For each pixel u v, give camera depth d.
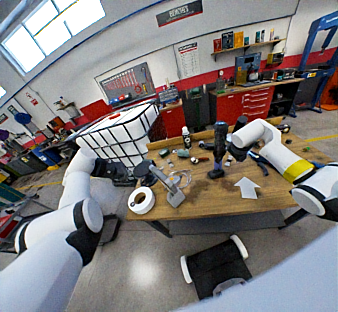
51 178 3.220
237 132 0.358
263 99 1.948
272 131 0.310
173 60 2.091
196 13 1.565
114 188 2.021
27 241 0.136
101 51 1.973
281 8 1.389
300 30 1.534
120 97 2.471
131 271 0.987
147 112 1.394
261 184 0.513
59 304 0.083
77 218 0.170
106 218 1.494
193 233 0.990
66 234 0.151
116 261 1.086
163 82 2.386
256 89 1.841
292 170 0.250
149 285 0.873
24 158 3.431
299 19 1.445
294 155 0.259
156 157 0.952
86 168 0.362
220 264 0.751
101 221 0.220
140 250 1.123
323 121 1.818
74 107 2.765
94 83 2.400
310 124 1.866
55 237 0.137
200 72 2.219
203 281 0.714
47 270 0.093
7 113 2.846
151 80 2.337
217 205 0.501
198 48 1.931
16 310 0.062
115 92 2.520
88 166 0.362
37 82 2.302
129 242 1.216
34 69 2.099
